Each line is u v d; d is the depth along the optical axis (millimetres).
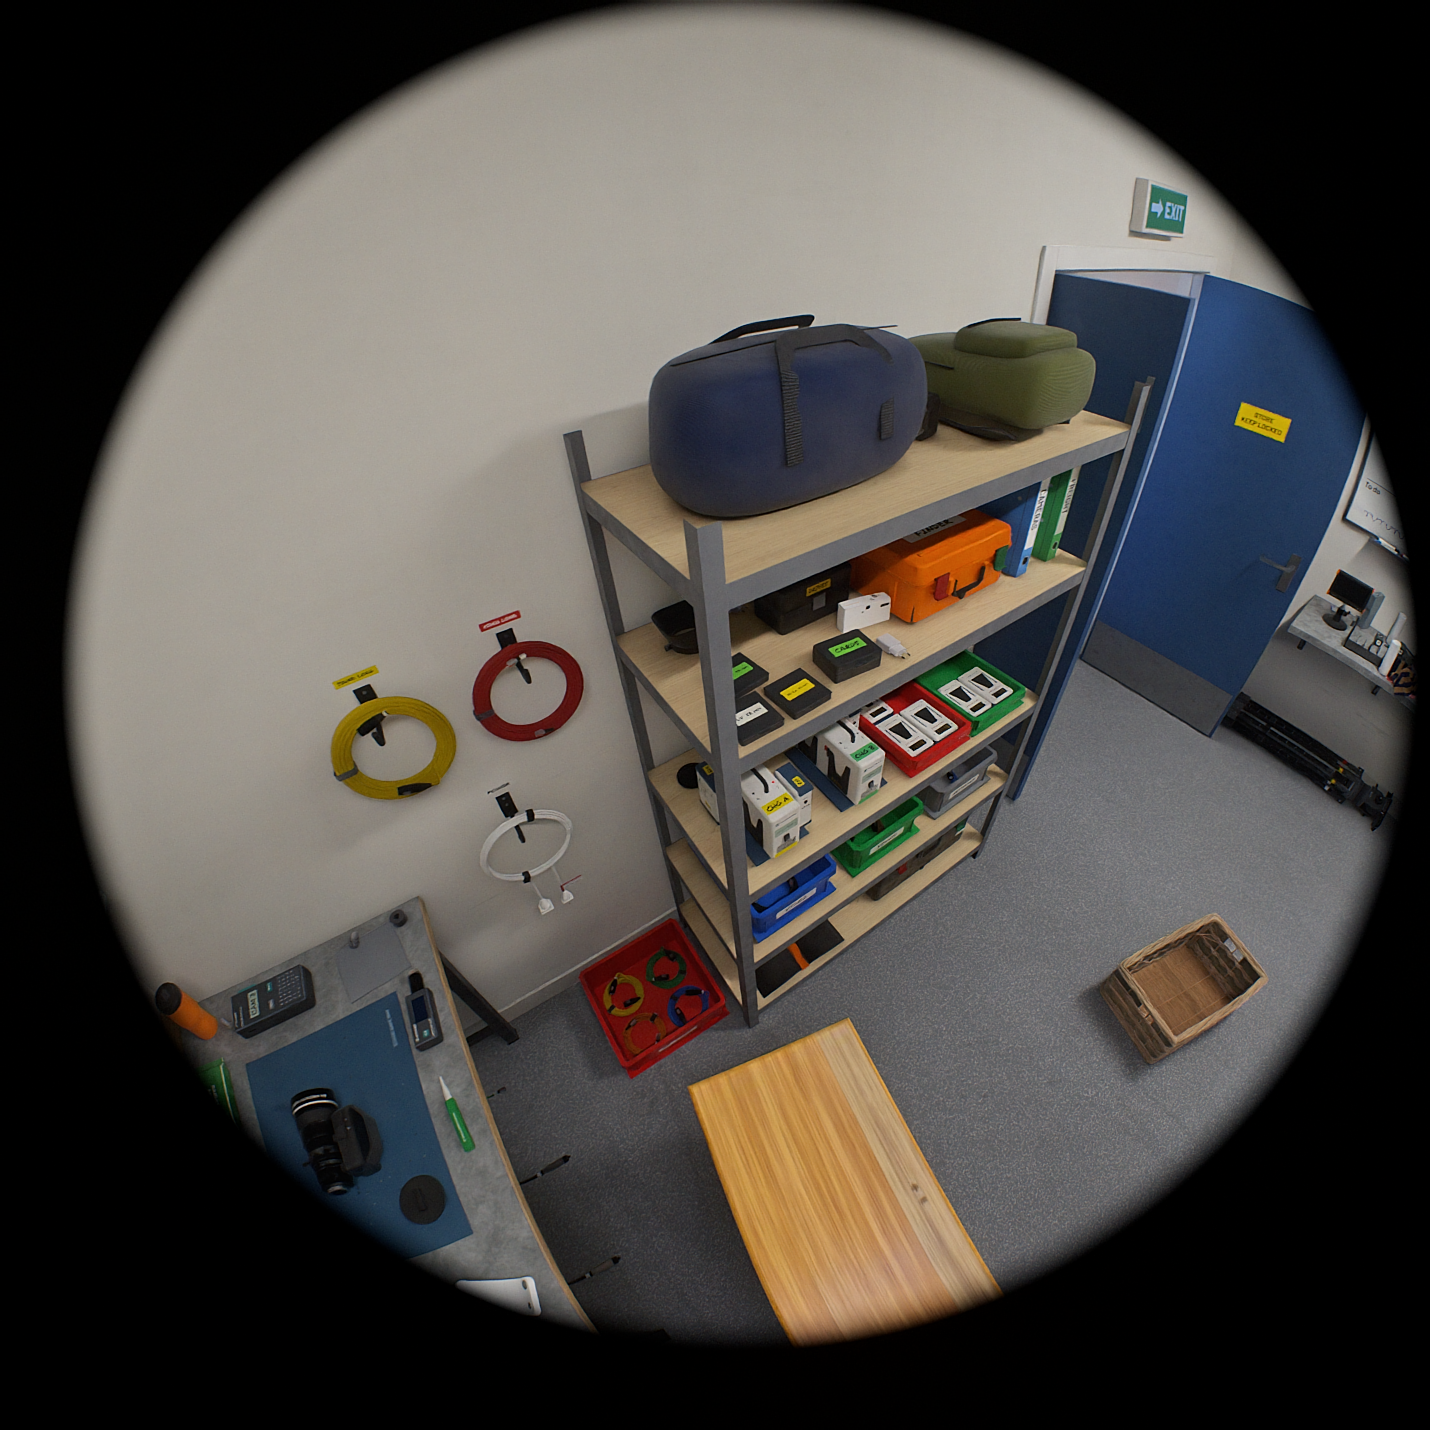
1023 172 1326
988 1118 1713
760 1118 1150
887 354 926
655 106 857
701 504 933
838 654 1224
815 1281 915
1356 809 2412
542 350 987
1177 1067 1742
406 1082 1109
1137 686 3111
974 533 1362
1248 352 2037
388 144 694
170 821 1006
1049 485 1450
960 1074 1825
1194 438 2379
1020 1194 1531
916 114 1096
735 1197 1039
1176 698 2934
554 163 833
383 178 719
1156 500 2642
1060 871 2368
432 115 701
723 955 2078
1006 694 1805
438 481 1006
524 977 1949
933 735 1690
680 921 2308
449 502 1036
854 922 2147
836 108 1009
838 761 1551
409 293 828
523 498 1111
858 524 952
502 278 890
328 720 1111
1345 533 2227
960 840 2384
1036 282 1565
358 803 1244
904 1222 984
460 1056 1156
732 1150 1105
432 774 1248
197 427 750
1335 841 2305
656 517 1009
